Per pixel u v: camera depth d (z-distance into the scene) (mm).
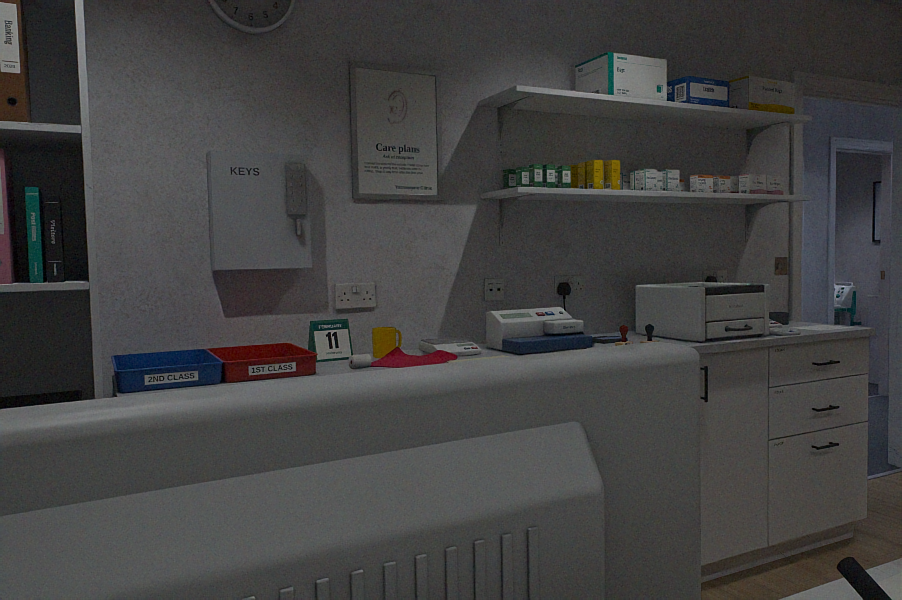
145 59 2116
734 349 2565
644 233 3019
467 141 2617
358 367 2113
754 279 3335
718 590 2589
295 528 253
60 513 226
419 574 271
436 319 2589
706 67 3140
